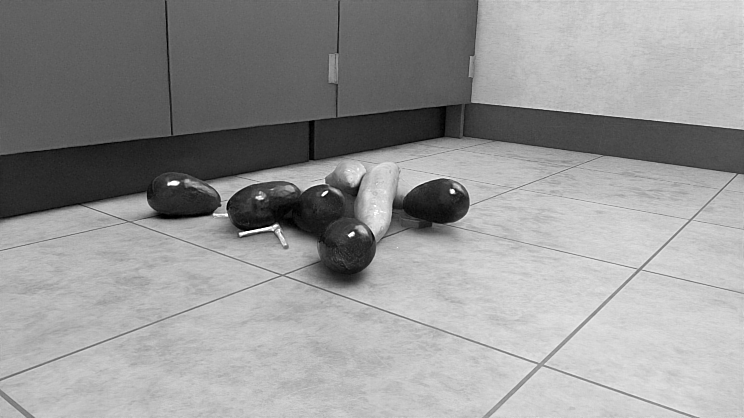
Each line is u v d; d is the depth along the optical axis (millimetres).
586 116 1584
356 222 677
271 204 827
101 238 794
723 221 986
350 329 568
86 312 581
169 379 473
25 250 739
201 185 897
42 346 515
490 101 1744
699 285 707
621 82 1521
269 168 1258
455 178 1233
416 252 785
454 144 1659
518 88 1686
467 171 1306
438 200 837
